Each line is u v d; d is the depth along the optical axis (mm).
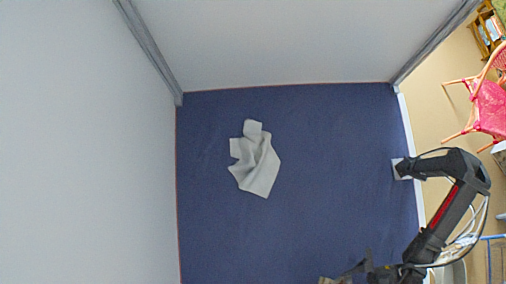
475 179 512
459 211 543
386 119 1014
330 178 961
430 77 2065
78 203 377
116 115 534
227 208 937
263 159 905
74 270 338
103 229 443
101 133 468
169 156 910
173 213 898
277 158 968
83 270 361
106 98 492
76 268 344
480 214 1791
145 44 680
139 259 580
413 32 719
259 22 676
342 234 915
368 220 925
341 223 924
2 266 205
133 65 629
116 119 533
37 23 282
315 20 676
